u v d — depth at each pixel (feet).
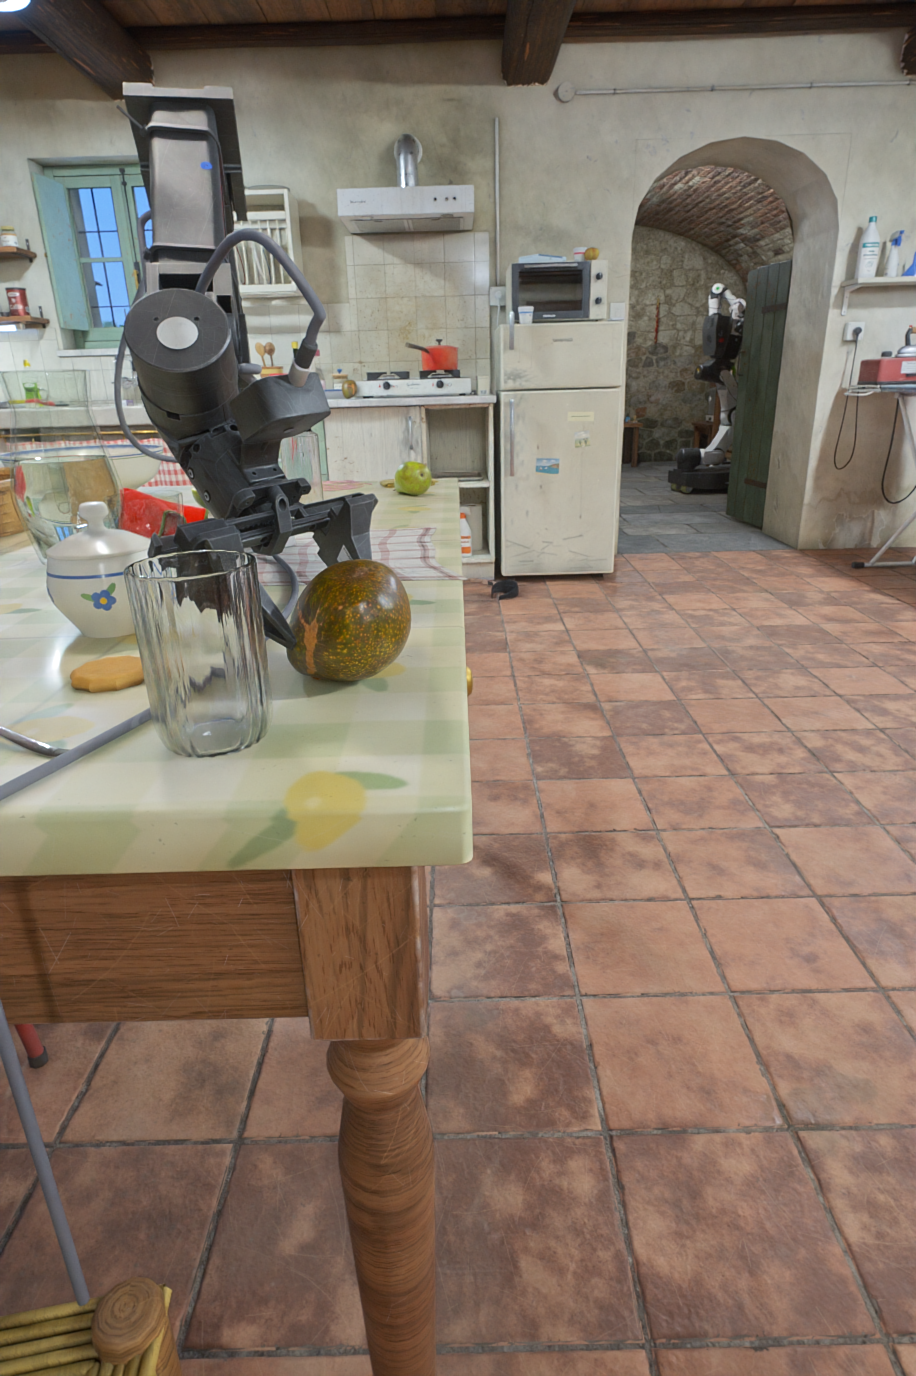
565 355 11.540
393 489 4.721
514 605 11.563
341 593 1.532
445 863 1.240
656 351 28.359
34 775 1.294
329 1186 3.283
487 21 11.384
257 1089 3.742
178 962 1.532
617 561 14.097
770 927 4.729
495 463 14.040
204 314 1.569
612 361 11.572
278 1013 1.578
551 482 12.196
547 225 12.697
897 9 11.348
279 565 2.820
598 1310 2.819
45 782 1.309
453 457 13.908
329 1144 3.466
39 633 2.115
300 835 1.220
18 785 1.268
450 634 2.009
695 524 17.273
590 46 11.850
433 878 5.308
